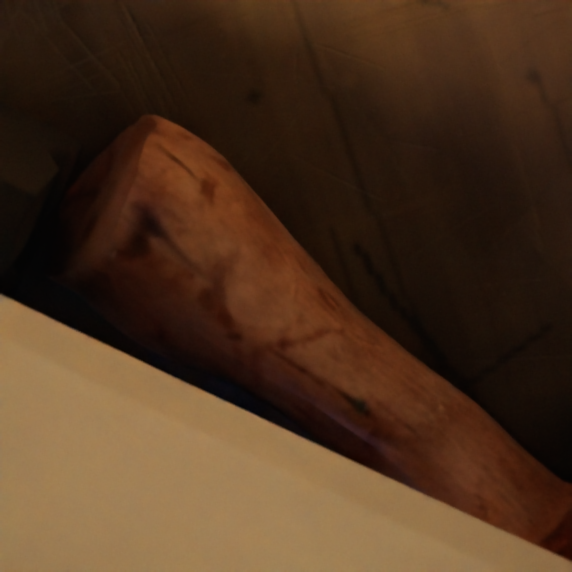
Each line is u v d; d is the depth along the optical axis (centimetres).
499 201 11.1
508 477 9.9
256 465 5.1
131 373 5.3
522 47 10.8
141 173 9.4
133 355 11.4
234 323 9.4
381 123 10.9
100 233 9.5
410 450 9.8
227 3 10.6
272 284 9.5
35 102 10.8
